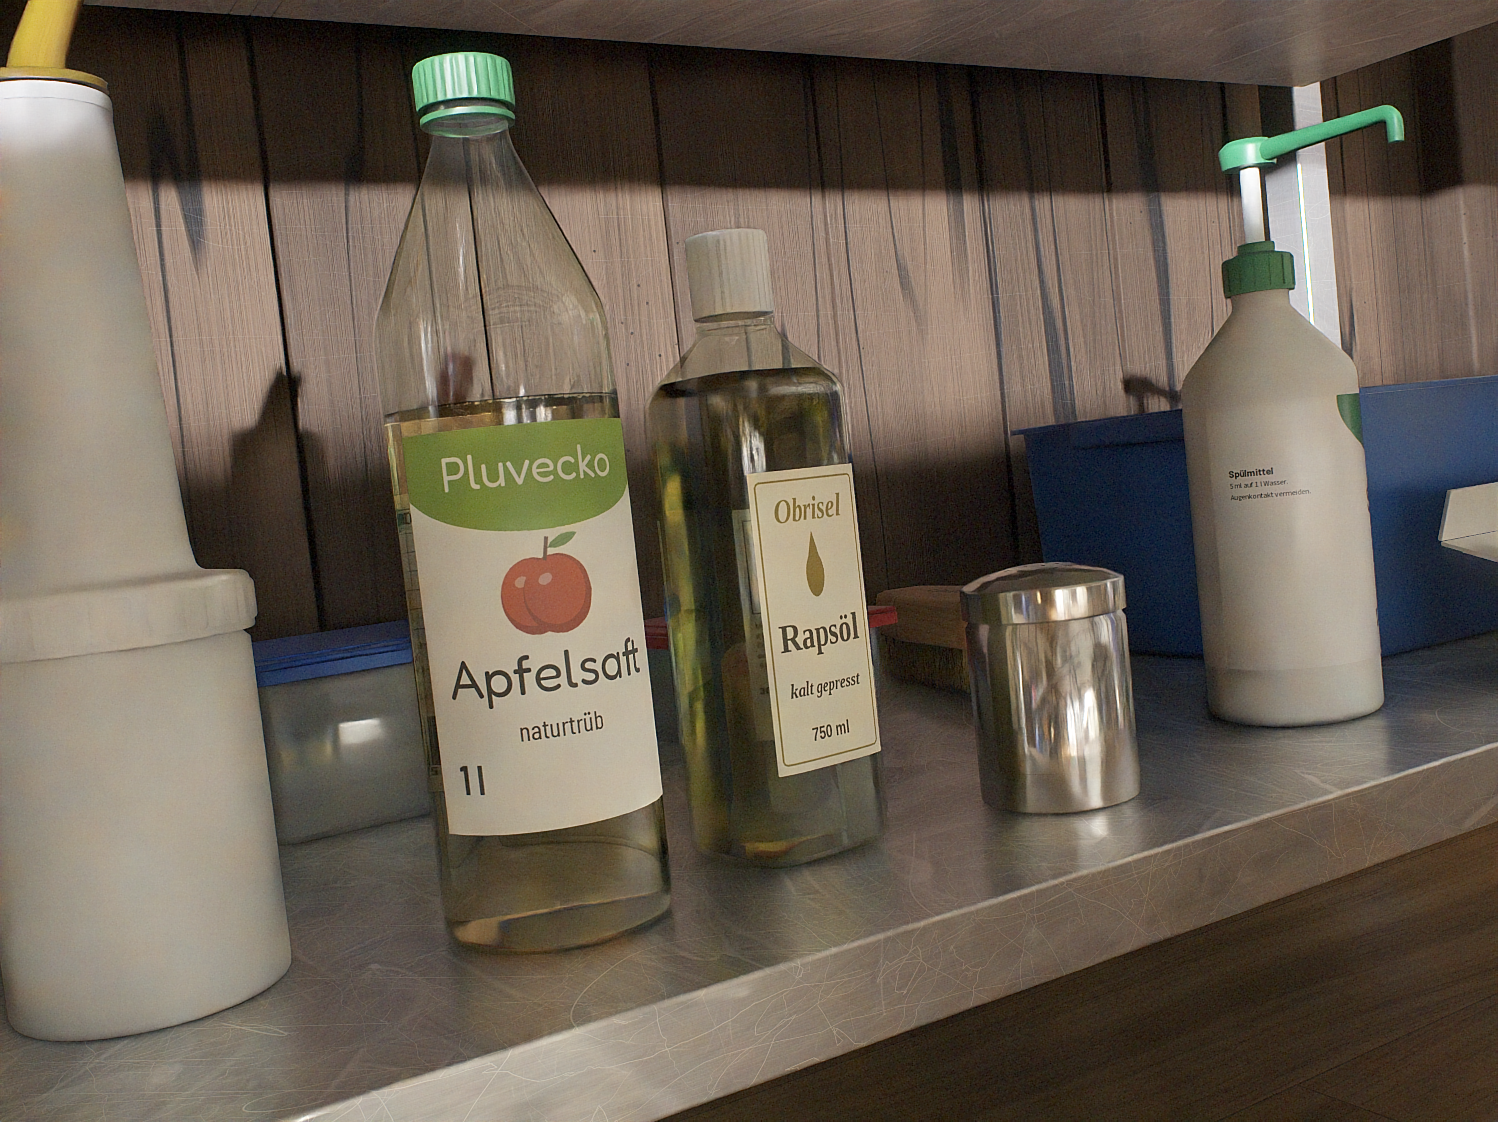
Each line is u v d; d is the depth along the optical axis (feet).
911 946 1.569
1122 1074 3.048
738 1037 1.459
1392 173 5.056
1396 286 5.065
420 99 1.629
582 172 3.486
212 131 3.053
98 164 1.527
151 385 1.562
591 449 1.599
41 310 1.485
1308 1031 3.163
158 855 1.476
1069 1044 3.230
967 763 2.358
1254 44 3.774
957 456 4.075
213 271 3.053
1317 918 3.871
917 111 4.008
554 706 1.570
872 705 1.905
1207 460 2.394
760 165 3.743
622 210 3.540
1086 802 1.962
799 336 3.802
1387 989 3.347
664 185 3.611
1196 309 4.553
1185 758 2.226
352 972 1.610
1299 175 4.390
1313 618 2.327
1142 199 4.435
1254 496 2.338
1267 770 2.093
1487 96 5.115
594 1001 1.436
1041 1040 3.268
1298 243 4.419
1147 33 3.564
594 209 3.502
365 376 3.217
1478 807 2.088
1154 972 3.608
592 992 1.462
